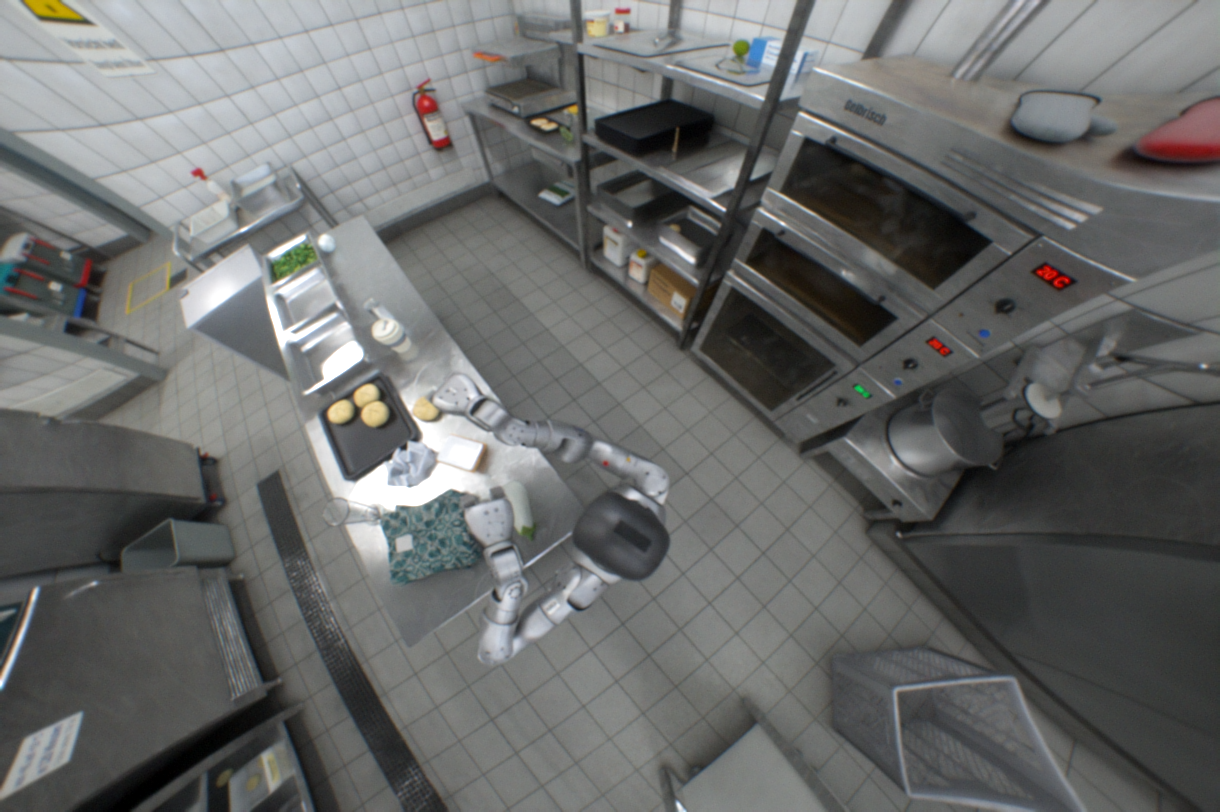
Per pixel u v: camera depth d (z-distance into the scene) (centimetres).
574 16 96.4
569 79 178.1
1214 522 54.4
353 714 123.5
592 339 212.8
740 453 177.4
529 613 53.9
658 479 61.7
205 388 205.0
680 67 88.1
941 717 113.5
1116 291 71.7
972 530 99.9
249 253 142.2
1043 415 79.6
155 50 113.2
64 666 78.2
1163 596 58.3
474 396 54.9
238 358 215.9
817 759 112.6
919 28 70.4
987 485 111.4
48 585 83.8
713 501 166.6
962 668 104.2
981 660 124.1
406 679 131.7
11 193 240.7
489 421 51.9
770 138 128.4
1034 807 80.0
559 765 116.4
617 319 219.6
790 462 174.3
